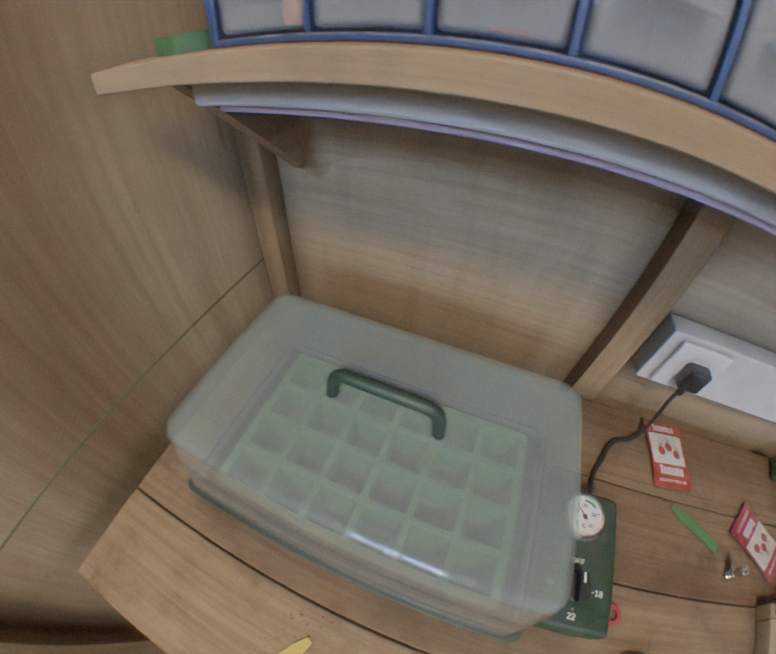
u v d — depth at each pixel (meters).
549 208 0.372
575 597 0.258
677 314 0.379
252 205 0.515
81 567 0.305
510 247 0.429
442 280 0.515
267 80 0.166
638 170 0.155
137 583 0.306
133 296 0.364
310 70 0.154
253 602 0.309
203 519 0.369
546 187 0.357
